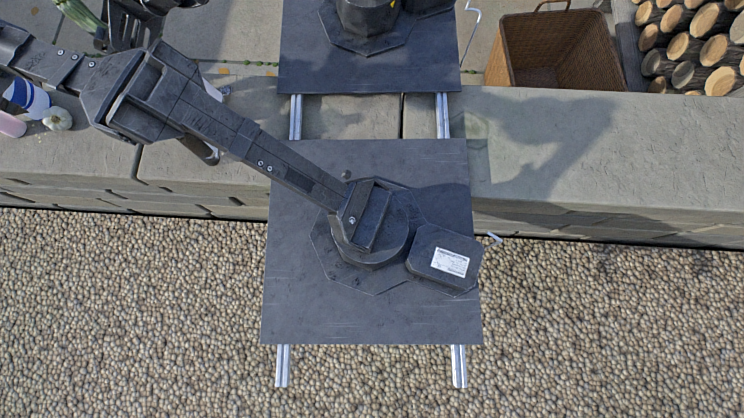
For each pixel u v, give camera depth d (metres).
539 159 0.677
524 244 1.093
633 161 0.672
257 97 0.725
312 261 0.608
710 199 0.650
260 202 0.931
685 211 0.660
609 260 1.075
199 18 1.458
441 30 0.725
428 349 1.020
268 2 1.472
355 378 1.005
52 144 0.706
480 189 0.664
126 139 0.355
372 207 0.485
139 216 1.142
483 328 1.032
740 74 0.900
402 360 1.014
